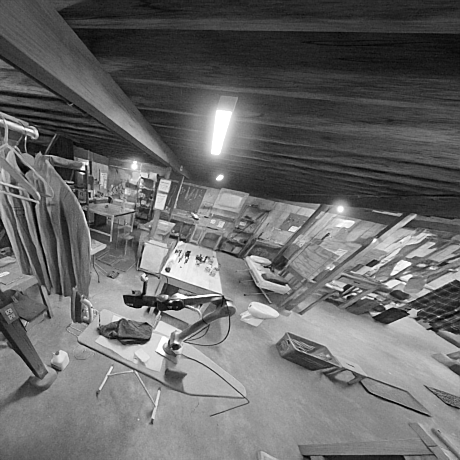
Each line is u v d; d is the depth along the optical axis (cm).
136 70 78.3
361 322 360.7
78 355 180.4
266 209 491.3
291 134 113.4
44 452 116.5
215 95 94.8
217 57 67.7
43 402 140.2
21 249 102.4
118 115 98.3
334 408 183.6
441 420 195.7
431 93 55.8
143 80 79.8
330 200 321.9
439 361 293.0
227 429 148.3
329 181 206.5
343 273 351.6
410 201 196.9
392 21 37.0
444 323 149.6
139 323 111.5
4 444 116.2
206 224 601.6
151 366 88.7
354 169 152.9
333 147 110.0
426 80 54.9
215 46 66.3
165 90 101.1
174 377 86.1
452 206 162.3
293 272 344.2
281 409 172.0
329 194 299.8
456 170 116.0
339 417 176.2
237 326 271.5
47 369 151.0
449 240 118.3
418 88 56.1
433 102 56.6
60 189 67.5
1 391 141.2
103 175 599.7
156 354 95.5
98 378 164.3
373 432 169.7
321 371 224.6
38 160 64.5
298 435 154.8
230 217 544.0
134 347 96.7
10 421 126.6
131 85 105.4
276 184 345.3
